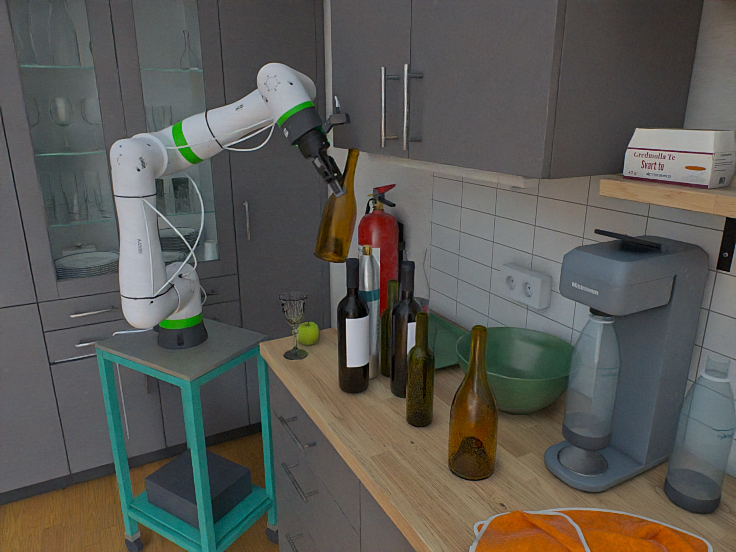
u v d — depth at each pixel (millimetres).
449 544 857
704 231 992
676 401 1005
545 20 817
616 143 930
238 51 2135
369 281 1290
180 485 1853
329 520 1319
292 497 1583
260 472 2412
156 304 1490
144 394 2310
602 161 925
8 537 2051
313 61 2288
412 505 940
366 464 1048
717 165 767
